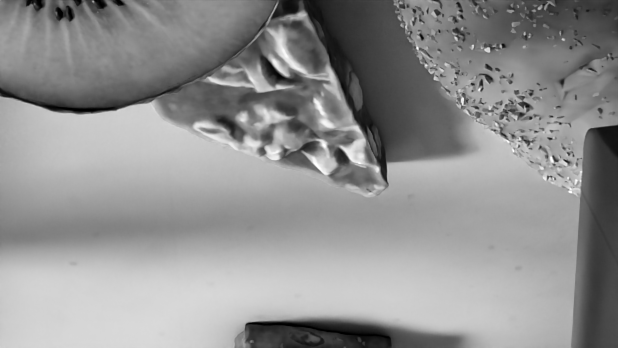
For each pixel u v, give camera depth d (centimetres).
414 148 25.0
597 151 16.3
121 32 17.9
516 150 19.2
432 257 27.2
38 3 17.6
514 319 28.7
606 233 16.3
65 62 18.2
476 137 24.9
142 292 27.6
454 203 26.1
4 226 26.1
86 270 27.1
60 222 26.1
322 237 26.7
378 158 24.1
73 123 24.3
